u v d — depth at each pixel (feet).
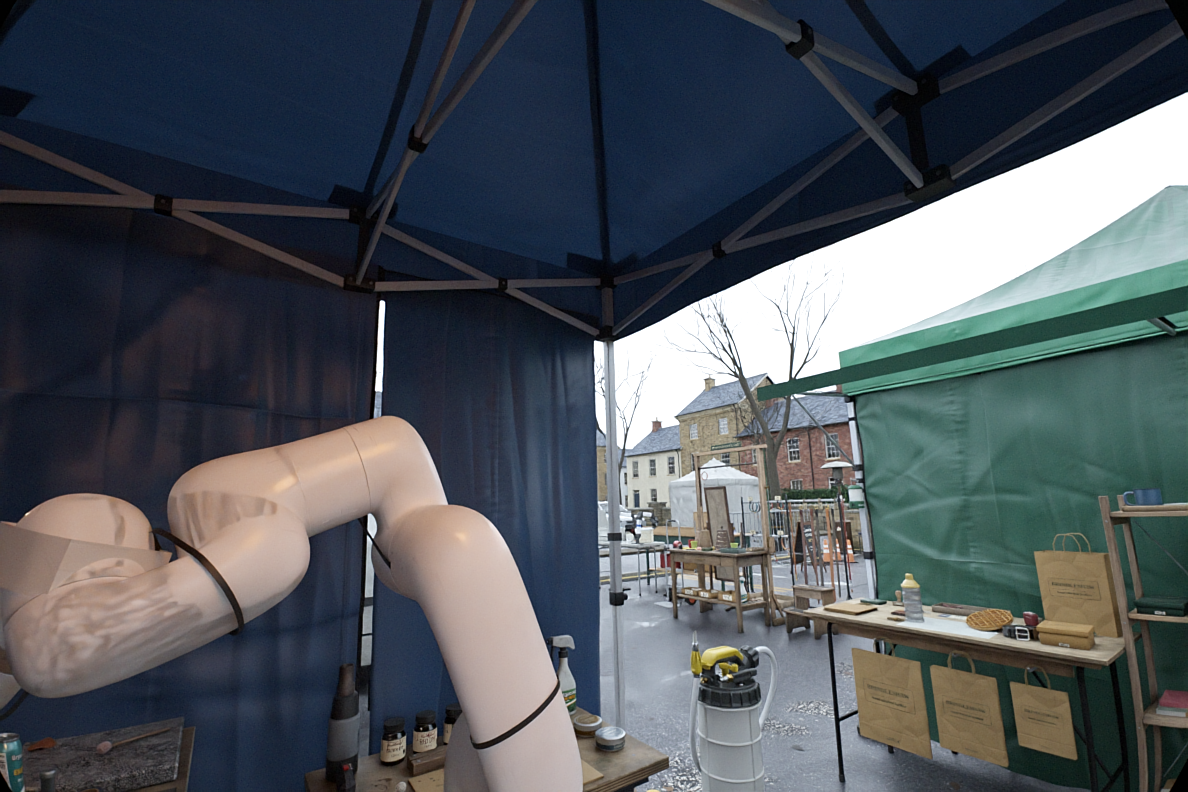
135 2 3.625
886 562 10.361
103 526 1.135
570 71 4.807
